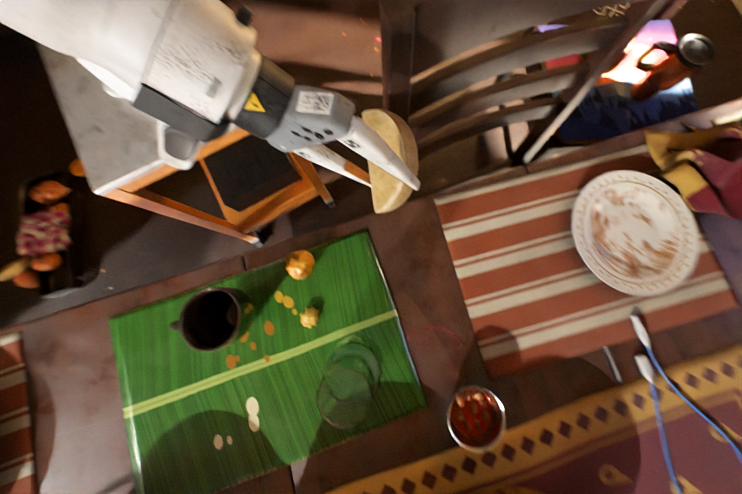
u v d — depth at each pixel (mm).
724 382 407
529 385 405
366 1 1455
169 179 1258
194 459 382
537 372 409
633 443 391
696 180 423
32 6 143
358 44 1404
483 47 1407
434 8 293
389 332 416
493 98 512
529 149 745
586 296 429
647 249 439
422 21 299
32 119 1309
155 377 401
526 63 453
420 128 490
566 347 414
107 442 386
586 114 810
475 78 439
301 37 1409
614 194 451
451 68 409
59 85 558
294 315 420
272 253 439
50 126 1302
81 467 380
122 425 391
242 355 409
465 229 448
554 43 431
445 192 461
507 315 422
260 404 396
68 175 1222
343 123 227
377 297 425
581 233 431
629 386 405
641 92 792
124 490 376
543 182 464
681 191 441
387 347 412
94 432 389
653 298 429
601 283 433
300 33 1413
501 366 408
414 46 323
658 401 401
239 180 923
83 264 1181
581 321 422
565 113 616
